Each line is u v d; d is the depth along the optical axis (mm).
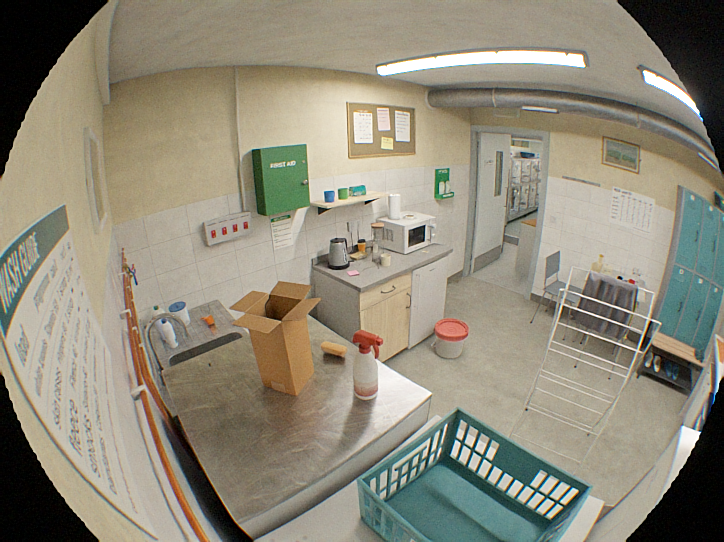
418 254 2781
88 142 590
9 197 103
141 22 609
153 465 402
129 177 1462
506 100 2345
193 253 1912
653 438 1414
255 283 2311
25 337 119
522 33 1042
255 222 2169
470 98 2598
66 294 282
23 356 104
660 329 2054
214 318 1878
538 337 3004
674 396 1687
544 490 599
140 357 750
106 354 429
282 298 936
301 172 2131
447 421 665
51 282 225
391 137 2782
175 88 1458
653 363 2100
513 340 3004
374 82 2461
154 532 182
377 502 479
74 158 447
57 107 235
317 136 2285
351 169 2606
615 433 1662
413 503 635
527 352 2801
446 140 3367
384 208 3008
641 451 1371
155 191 1612
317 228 2556
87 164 613
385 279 2367
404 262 2620
